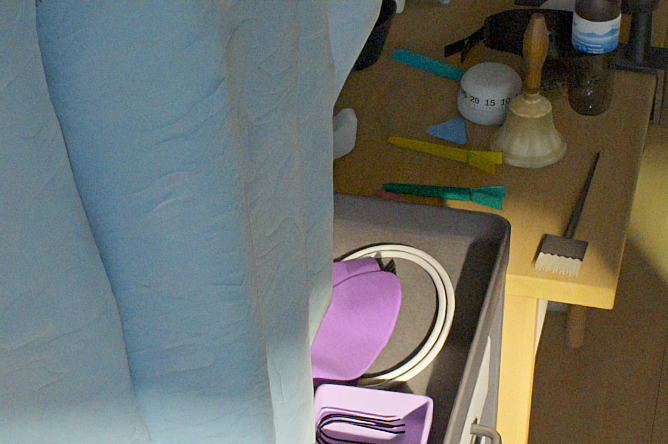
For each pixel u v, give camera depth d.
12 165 0.671
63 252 0.713
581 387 2.649
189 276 0.763
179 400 0.803
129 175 0.729
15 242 0.689
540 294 1.659
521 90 1.867
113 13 0.688
